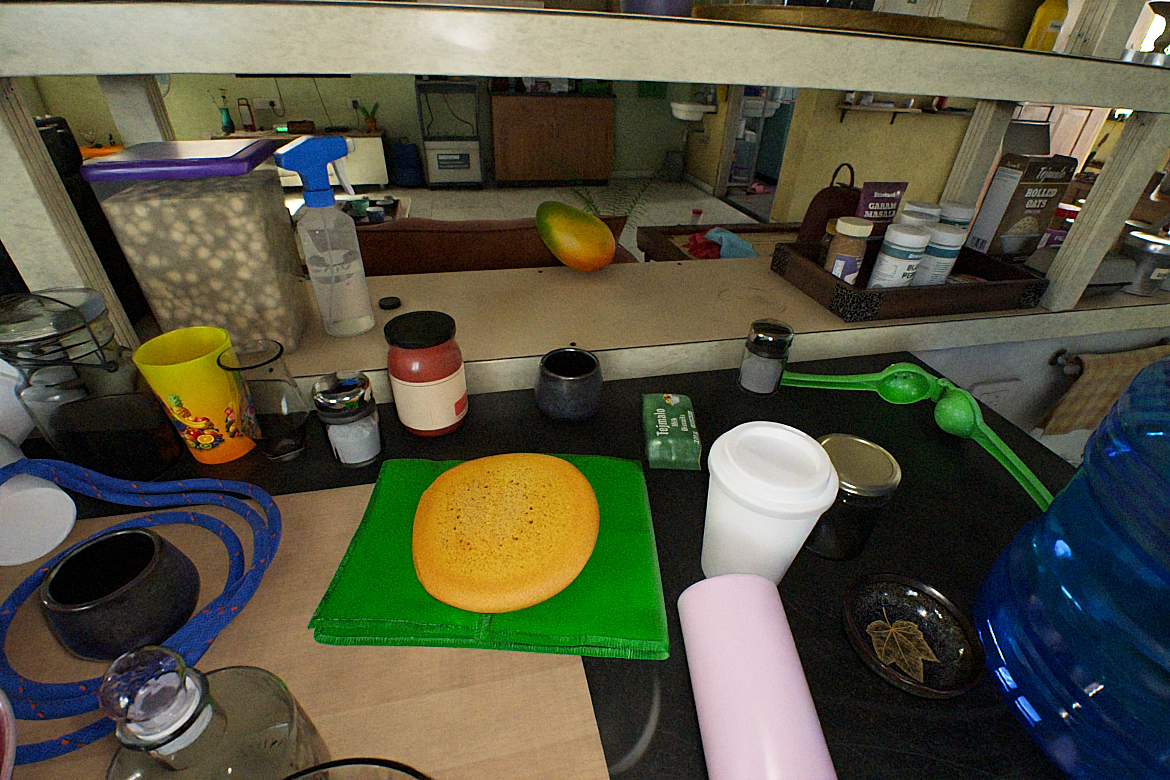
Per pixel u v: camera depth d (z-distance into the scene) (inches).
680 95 208.92
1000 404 38.77
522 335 26.77
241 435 20.82
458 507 17.61
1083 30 23.22
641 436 23.29
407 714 13.07
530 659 14.43
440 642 14.67
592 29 18.11
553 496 17.67
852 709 13.71
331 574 16.45
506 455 19.75
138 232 19.83
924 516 19.76
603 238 32.98
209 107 174.41
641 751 12.72
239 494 19.38
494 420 23.87
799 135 146.95
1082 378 35.96
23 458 15.55
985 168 37.02
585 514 16.94
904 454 22.88
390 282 32.00
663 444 21.02
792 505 13.46
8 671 12.91
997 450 22.19
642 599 15.62
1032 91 23.37
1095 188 29.22
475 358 24.66
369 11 16.35
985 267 35.30
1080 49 23.46
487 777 11.98
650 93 202.80
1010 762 12.64
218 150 20.72
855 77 21.18
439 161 187.02
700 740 12.98
